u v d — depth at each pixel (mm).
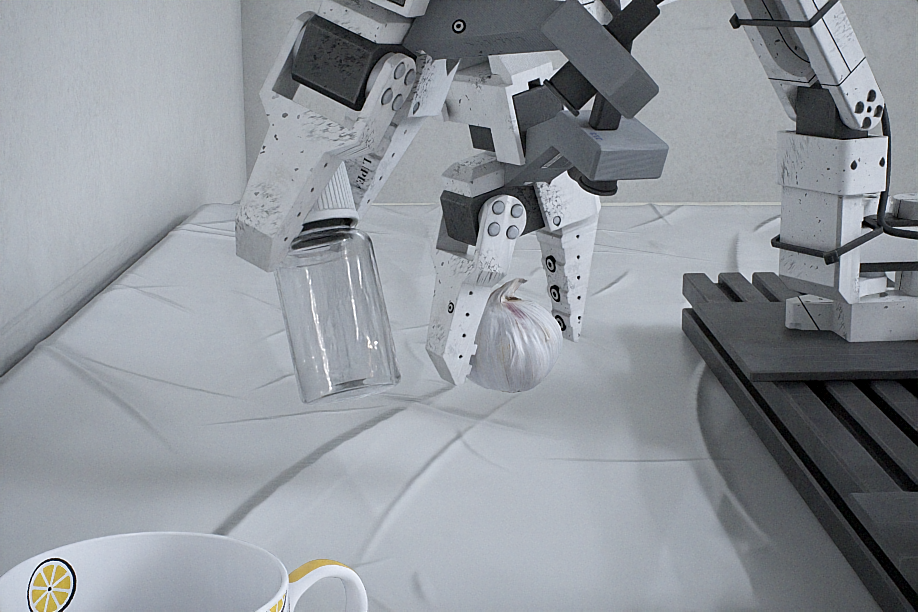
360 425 871
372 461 810
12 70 1015
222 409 905
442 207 738
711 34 1946
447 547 695
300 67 562
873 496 615
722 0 1937
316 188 567
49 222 1101
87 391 920
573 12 539
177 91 1554
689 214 1556
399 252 1372
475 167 716
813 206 837
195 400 923
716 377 957
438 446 836
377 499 755
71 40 1159
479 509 742
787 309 890
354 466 801
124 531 715
